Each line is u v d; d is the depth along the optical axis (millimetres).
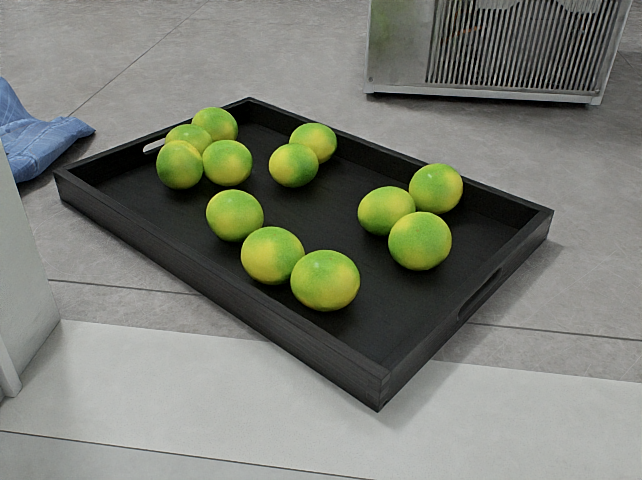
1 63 1373
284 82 1297
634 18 1790
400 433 547
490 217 840
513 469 517
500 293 714
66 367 607
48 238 796
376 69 1177
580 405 576
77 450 527
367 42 1149
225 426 550
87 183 891
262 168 954
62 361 614
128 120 1118
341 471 513
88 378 596
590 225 841
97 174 898
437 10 1099
